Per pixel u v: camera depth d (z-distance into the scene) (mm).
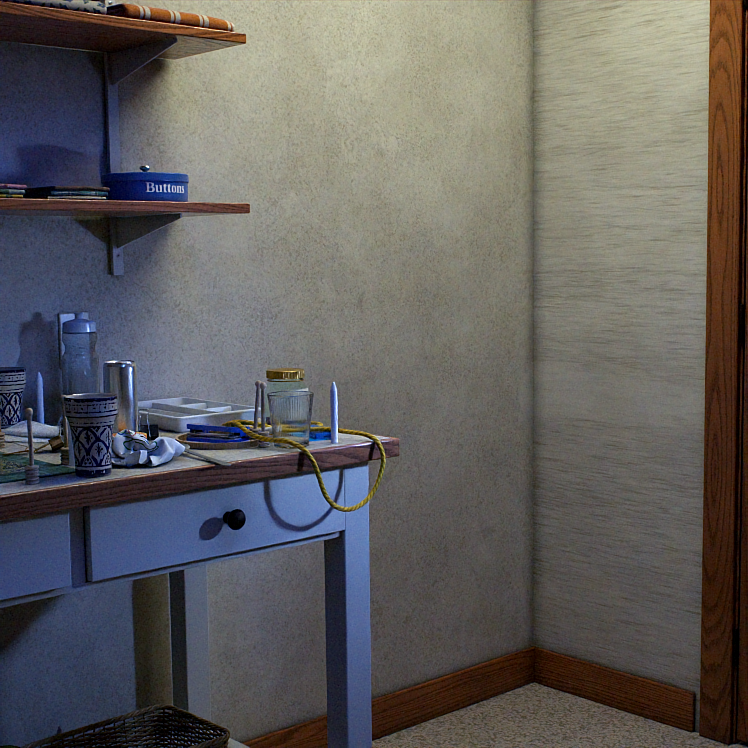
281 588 2935
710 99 2987
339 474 2179
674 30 3067
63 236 2496
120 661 2652
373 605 3138
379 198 3060
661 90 3109
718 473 3051
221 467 1966
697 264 3071
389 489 3149
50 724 2549
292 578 2955
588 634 3418
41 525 1801
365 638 2254
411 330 3163
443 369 3250
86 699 2602
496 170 3335
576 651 3454
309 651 3006
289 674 2968
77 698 2587
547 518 3496
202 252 2723
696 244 3069
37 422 2353
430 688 3278
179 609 2628
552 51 3355
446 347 3252
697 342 3088
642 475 3243
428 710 3278
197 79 2684
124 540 1896
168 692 2739
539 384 3480
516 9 3347
